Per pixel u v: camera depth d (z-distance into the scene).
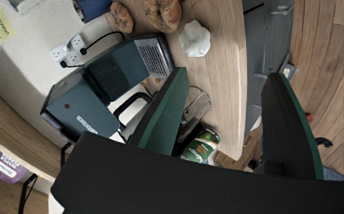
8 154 0.229
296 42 0.636
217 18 0.157
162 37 0.247
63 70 0.396
